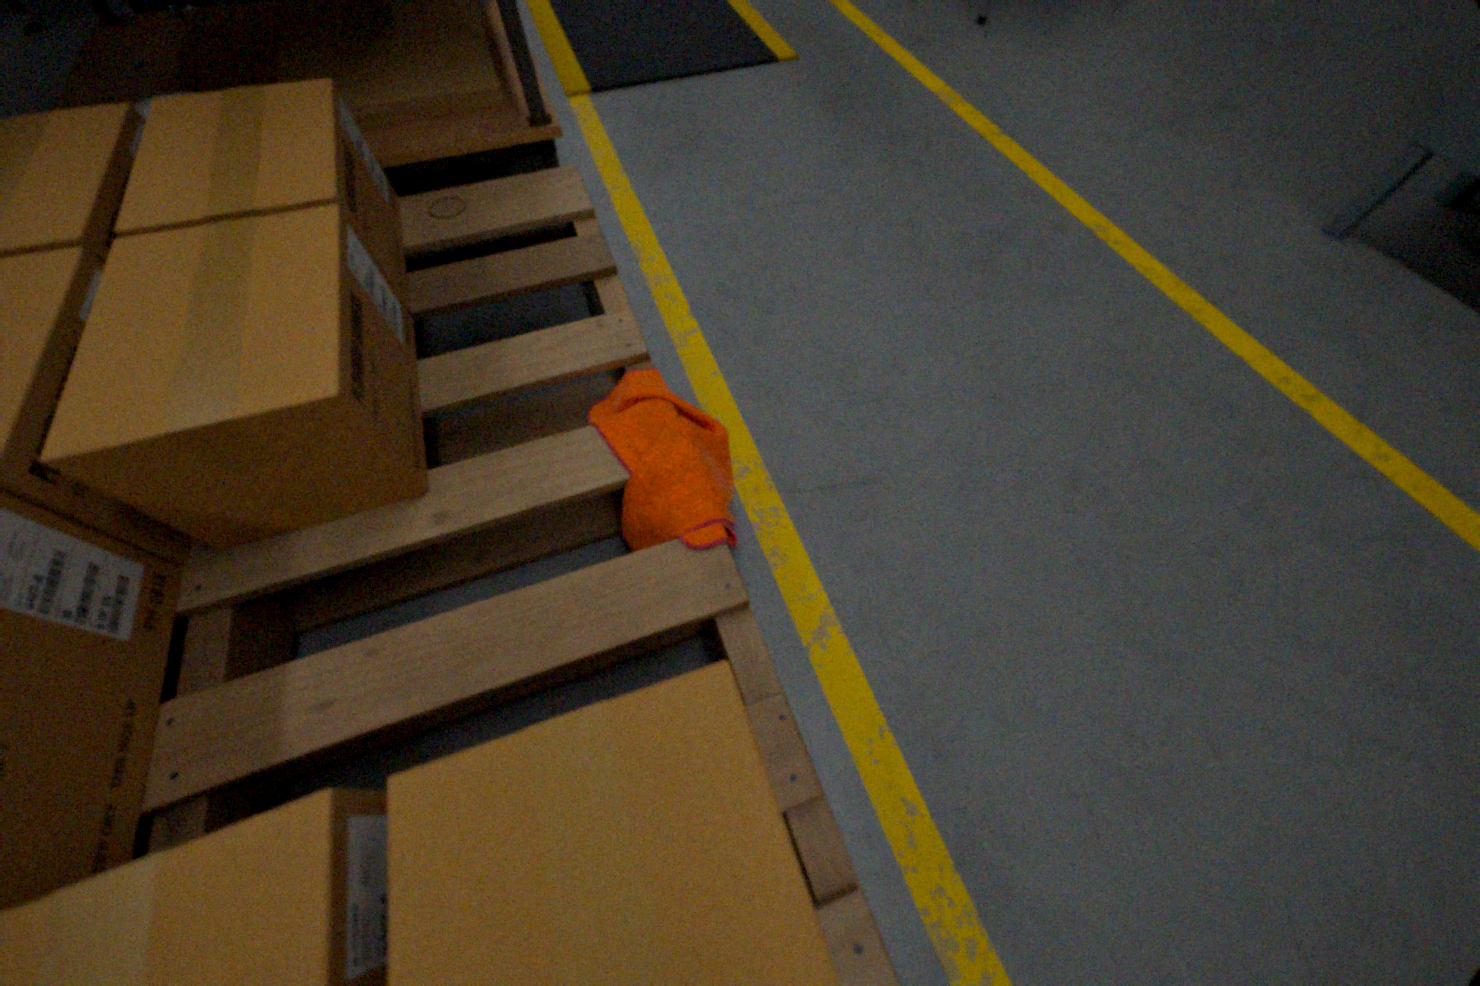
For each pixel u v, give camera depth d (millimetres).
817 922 278
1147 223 1053
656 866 289
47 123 672
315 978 267
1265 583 674
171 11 1128
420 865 290
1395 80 1330
